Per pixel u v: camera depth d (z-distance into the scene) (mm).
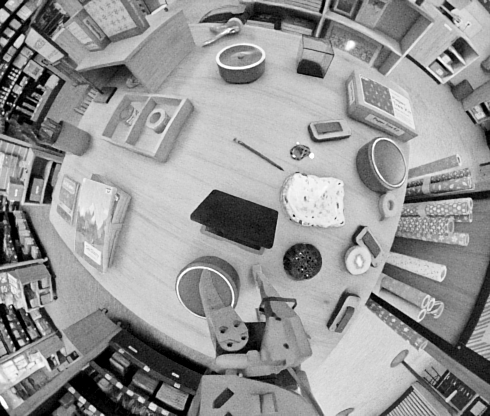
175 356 979
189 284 225
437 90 999
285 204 256
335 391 870
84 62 190
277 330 77
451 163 207
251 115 285
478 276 130
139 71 223
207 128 287
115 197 252
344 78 282
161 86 302
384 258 256
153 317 270
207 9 1228
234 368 61
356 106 237
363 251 223
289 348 66
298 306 260
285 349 65
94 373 410
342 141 274
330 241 265
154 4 1033
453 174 236
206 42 293
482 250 140
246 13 668
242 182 278
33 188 678
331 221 249
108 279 280
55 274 1096
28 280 650
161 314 270
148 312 271
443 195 328
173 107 286
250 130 283
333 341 250
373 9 395
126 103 284
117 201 251
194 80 298
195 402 577
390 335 892
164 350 987
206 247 274
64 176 300
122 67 323
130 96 271
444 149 961
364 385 847
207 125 288
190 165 284
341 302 248
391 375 825
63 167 312
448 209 237
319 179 255
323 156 274
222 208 225
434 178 314
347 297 240
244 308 265
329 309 256
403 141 263
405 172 217
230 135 284
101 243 236
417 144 987
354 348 912
